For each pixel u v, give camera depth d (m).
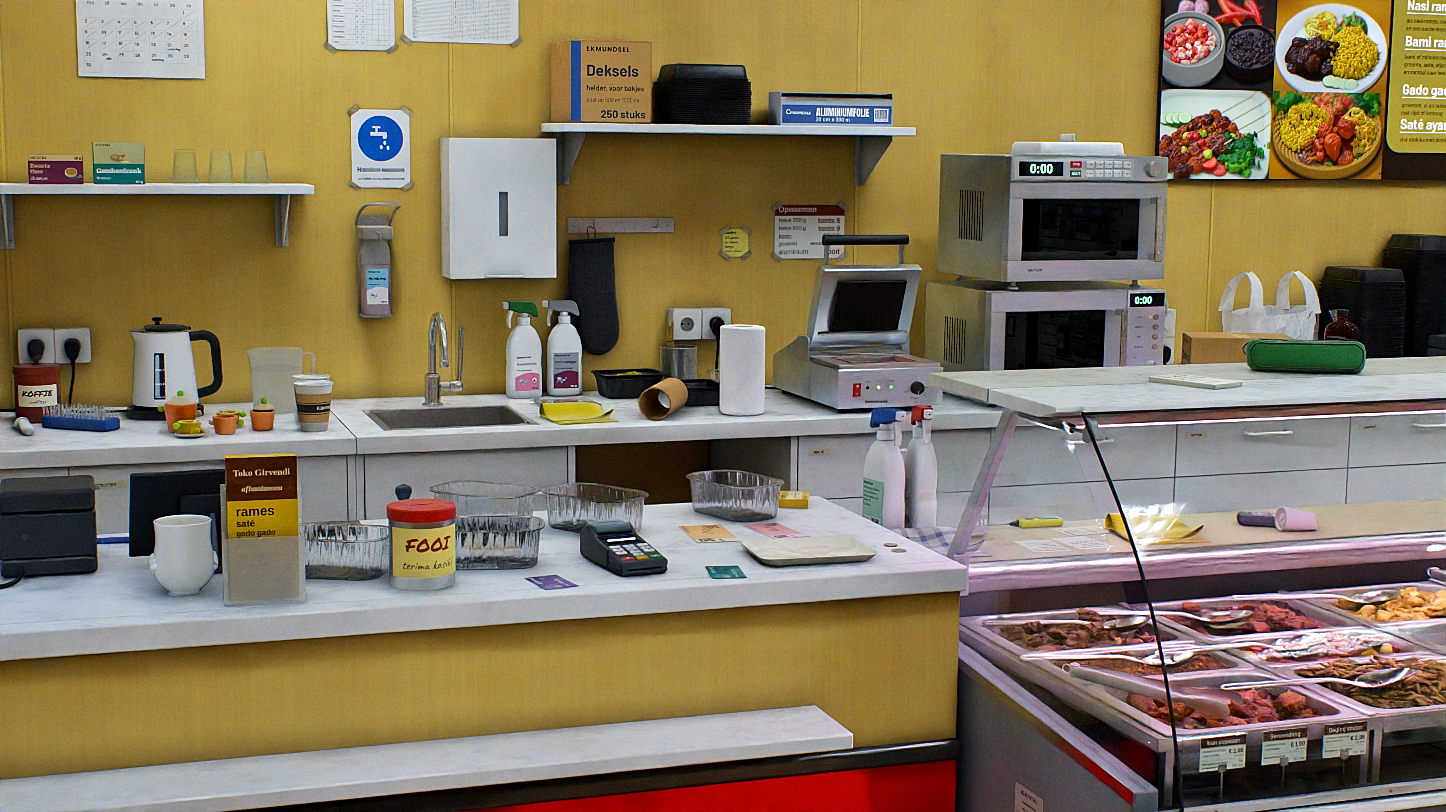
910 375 4.807
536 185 4.918
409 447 4.363
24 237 4.654
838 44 5.266
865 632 3.039
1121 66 5.558
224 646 2.713
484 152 4.863
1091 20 5.507
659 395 5.090
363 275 4.872
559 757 2.754
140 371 4.552
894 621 3.053
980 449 4.866
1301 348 3.248
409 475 4.397
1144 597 3.542
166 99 4.716
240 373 4.865
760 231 5.267
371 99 4.877
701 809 2.982
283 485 2.764
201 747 2.722
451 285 5.008
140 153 4.564
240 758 2.736
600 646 2.897
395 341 4.982
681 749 2.796
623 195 5.127
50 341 4.663
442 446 4.388
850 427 4.713
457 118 4.954
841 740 2.875
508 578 2.938
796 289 5.325
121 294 4.745
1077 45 5.503
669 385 4.685
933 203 5.424
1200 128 5.644
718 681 2.968
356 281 4.928
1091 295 4.908
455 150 4.838
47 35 4.608
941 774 3.113
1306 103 5.751
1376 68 5.814
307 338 4.908
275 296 4.867
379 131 4.892
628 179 5.125
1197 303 5.751
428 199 4.960
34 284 4.676
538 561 3.059
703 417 4.688
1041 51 5.469
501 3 4.948
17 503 2.889
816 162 5.292
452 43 4.924
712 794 2.985
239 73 4.764
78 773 2.664
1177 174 5.641
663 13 5.094
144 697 2.687
